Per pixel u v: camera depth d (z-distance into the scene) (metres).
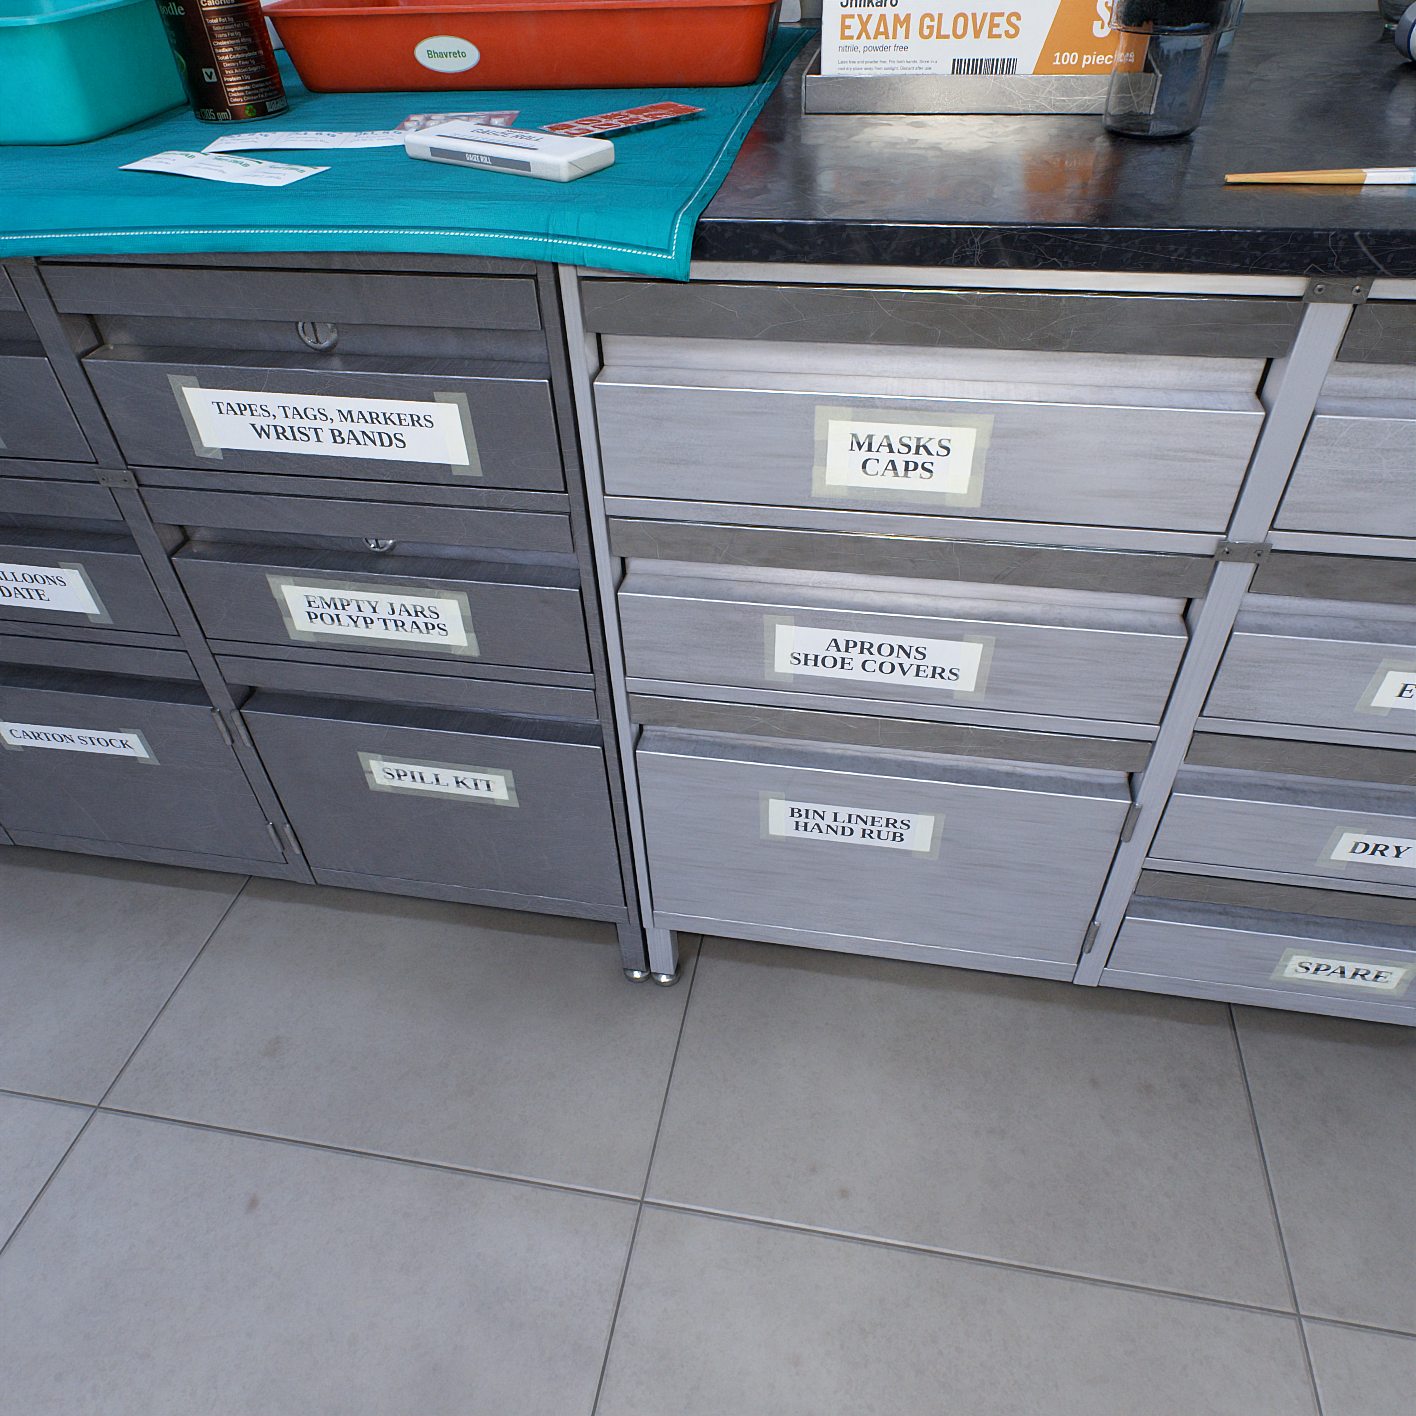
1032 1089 1.069
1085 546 0.719
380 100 0.881
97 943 1.251
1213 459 0.657
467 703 0.928
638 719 0.902
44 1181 1.030
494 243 0.610
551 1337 0.909
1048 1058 1.095
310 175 0.692
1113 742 0.824
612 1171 1.019
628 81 0.876
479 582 0.833
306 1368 0.896
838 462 0.705
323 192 0.656
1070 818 0.887
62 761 1.098
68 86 0.760
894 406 0.672
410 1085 1.096
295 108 0.867
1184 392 0.657
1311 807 0.832
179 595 0.902
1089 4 0.724
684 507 0.752
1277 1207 0.972
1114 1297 0.918
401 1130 1.058
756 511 0.744
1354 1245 0.944
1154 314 0.606
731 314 0.651
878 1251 0.954
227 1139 1.057
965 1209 0.980
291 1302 0.937
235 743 1.024
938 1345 0.894
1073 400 0.653
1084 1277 0.931
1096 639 0.762
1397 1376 0.865
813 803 0.933
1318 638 0.730
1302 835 0.852
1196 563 0.707
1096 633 0.759
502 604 0.843
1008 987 1.163
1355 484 0.651
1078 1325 0.902
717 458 0.720
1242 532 0.685
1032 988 1.161
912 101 0.775
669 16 0.834
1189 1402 0.856
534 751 0.954
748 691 0.859
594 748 0.937
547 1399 0.873
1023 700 0.812
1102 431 0.658
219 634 0.927
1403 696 0.747
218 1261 0.966
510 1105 1.075
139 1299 0.943
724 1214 0.984
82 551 0.890
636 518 0.768
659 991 1.174
